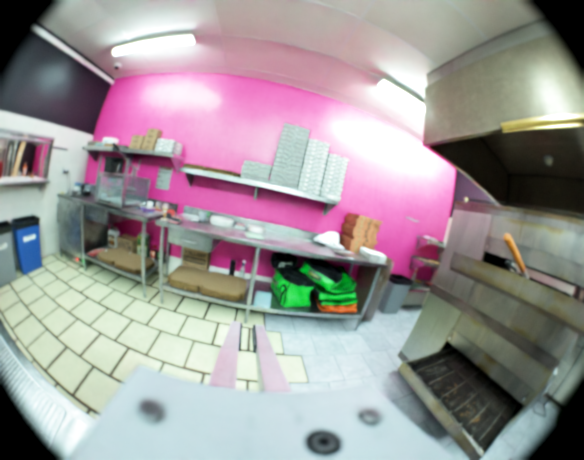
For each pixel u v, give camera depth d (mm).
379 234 2583
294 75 1804
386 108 1981
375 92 1730
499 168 1451
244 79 1941
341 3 659
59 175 1149
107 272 1608
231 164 2127
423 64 986
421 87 1303
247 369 1183
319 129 2210
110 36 611
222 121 2011
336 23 885
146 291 1671
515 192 1411
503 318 547
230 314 1854
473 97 651
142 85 1665
